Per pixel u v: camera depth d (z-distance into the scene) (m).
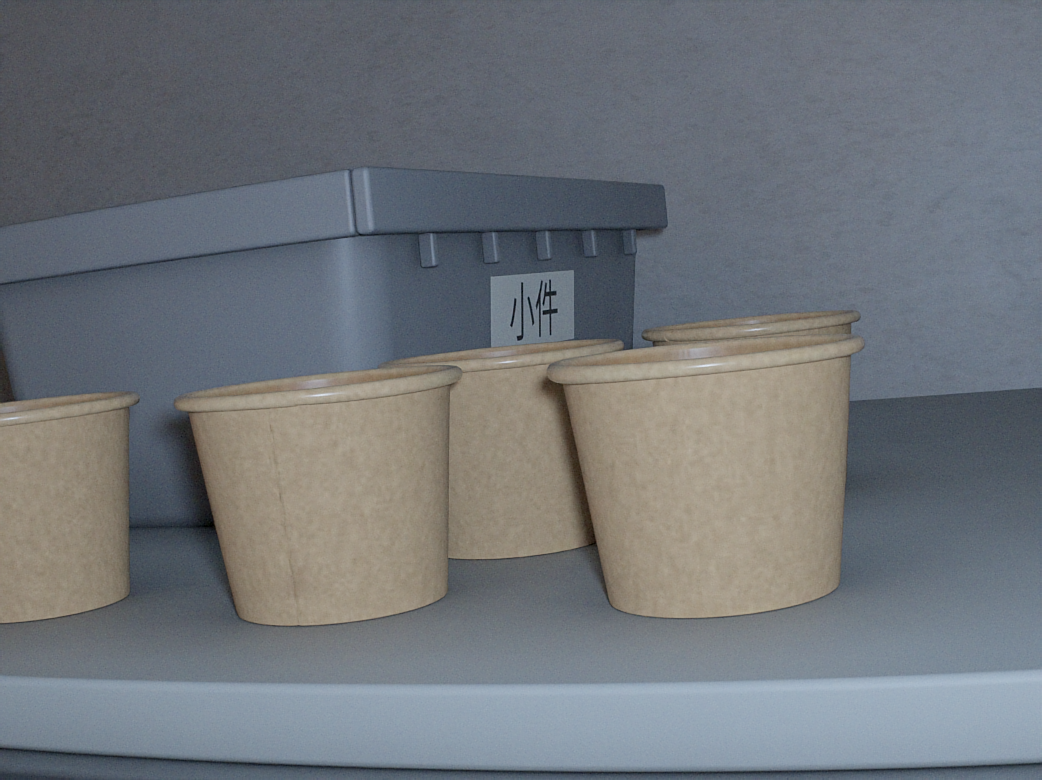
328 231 0.500
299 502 0.362
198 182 1.032
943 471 0.515
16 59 1.073
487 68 0.955
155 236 0.528
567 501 0.437
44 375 0.572
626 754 0.288
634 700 0.287
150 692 0.323
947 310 0.878
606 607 0.358
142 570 0.474
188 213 0.522
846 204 0.891
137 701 0.324
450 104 0.966
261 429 0.360
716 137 0.913
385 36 0.976
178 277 0.538
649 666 0.299
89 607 0.411
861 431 0.658
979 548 0.377
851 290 0.895
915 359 0.887
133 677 0.328
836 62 0.884
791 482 0.332
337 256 0.512
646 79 0.923
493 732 0.297
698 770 0.285
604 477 0.343
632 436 0.333
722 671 0.289
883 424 0.676
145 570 0.474
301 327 0.522
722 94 0.909
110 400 0.411
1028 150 0.852
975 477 0.494
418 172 0.525
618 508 0.342
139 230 0.531
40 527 0.400
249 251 0.524
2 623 0.403
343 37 0.986
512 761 0.296
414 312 0.541
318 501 0.362
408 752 0.304
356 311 0.517
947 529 0.408
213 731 0.319
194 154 1.030
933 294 0.880
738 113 0.907
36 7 1.064
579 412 0.346
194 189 1.033
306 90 0.998
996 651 0.279
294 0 0.995
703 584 0.334
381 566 0.369
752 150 0.906
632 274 0.745
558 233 0.658
